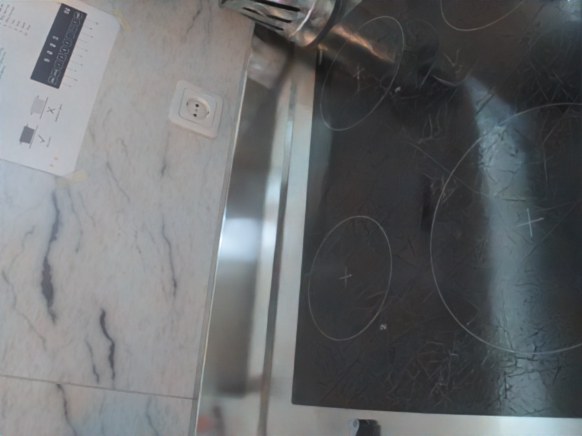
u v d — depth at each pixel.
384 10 0.616
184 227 0.637
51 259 0.520
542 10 0.384
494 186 0.384
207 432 0.548
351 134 0.601
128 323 0.553
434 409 0.371
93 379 0.509
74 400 0.490
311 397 0.516
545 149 0.349
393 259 0.468
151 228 0.607
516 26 0.406
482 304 0.362
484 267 0.371
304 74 0.791
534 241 0.337
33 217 0.520
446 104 0.462
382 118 0.552
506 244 0.358
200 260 0.637
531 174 0.355
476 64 0.439
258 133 0.734
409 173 0.483
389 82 0.559
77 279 0.532
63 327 0.507
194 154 0.679
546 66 0.367
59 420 0.475
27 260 0.503
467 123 0.430
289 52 0.834
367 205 0.530
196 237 0.643
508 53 0.407
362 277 0.502
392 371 0.424
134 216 0.598
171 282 0.602
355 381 0.463
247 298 0.637
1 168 0.512
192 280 0.621
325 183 0.622
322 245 0.586
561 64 0.355
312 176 0.657
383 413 0.424
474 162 0.410
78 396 0.494
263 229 0.687
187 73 0.713
